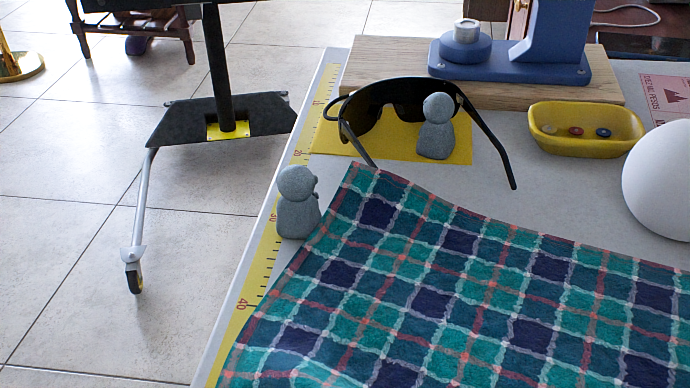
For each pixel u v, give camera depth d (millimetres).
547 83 669
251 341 425
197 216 1792
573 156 595
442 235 507
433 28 2810
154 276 1604
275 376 392
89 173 1968
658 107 668
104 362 1396
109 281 1593
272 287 464
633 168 499
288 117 1997
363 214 521
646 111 663
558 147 588
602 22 1045
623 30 1018
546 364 407
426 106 576
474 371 403
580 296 453
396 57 731
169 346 1427
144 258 1658
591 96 650
